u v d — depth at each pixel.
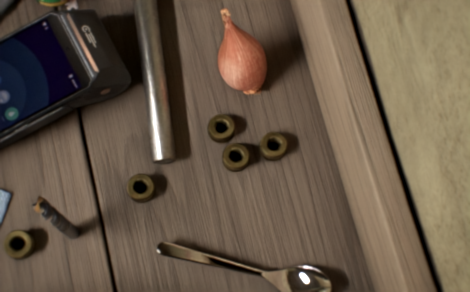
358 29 0.568
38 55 0.603
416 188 0.521
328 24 0.563
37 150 0.626
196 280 0.603
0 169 0.621
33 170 0.621
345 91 0.550
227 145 0.631
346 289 0.604
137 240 0.609
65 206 0.615
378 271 0.575
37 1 0.643
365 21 0.548
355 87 0.551
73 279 0.601
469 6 0.381
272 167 0.627
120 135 0.631
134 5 0.644
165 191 0.620
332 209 0.619
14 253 0.592
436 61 0.436
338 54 0.557
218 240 0.611
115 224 0.612
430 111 0.463
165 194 0.619
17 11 0.656
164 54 0.649
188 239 0.610
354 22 0.574
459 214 0.456
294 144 0.632
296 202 0.620
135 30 0.654
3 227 0.609
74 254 0.605
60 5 0.658
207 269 0.605
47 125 0.631
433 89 0.450
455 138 0.435
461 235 0.461
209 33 0.655
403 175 0.542
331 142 0.628
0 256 0.604
